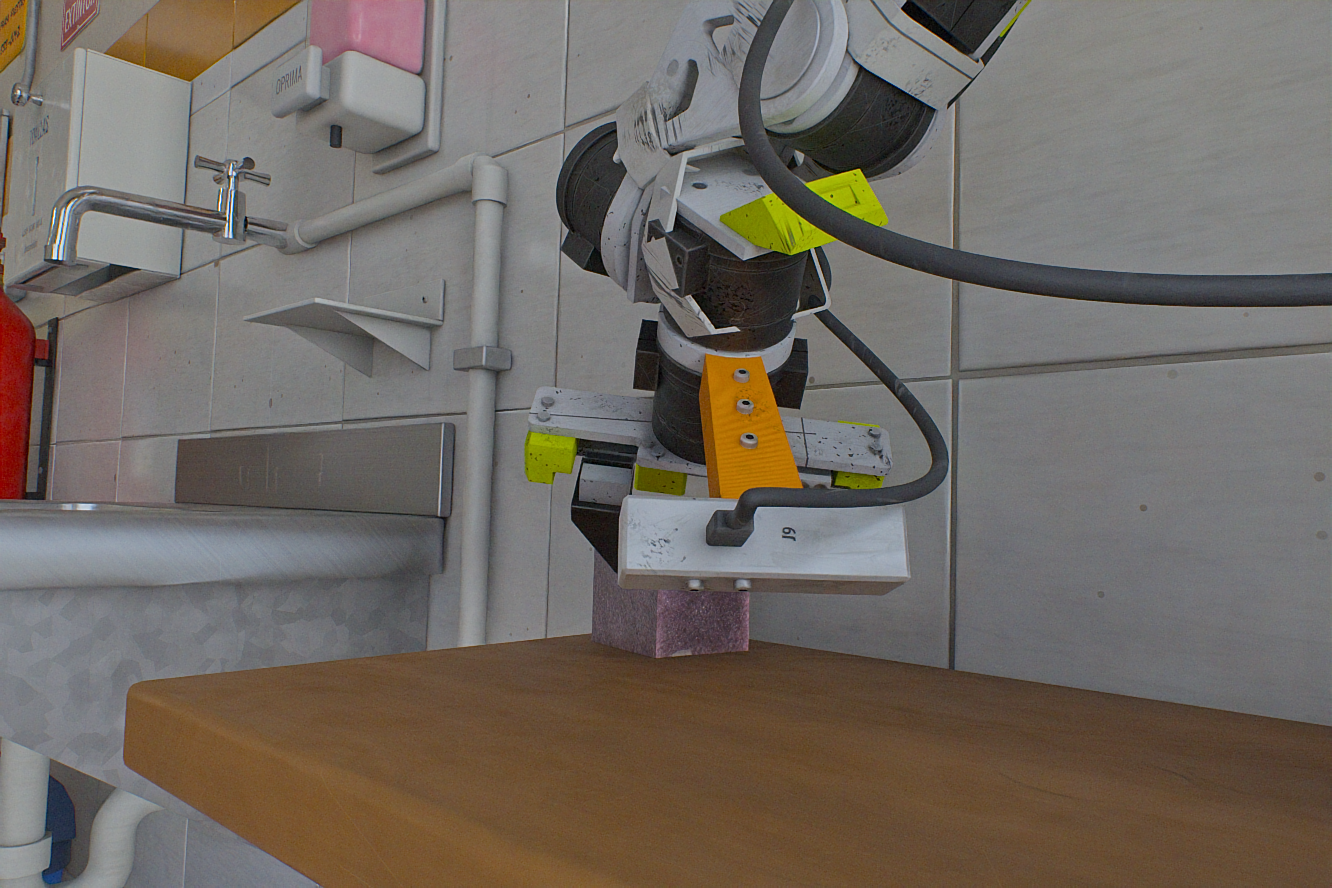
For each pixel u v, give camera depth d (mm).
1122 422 419
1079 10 444
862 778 268
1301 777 282
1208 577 392
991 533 456
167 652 629
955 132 485
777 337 377
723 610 489
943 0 317
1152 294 162
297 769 274
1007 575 449
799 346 408
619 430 426
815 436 434
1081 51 442
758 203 320
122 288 1268
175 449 1172
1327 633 363
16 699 567
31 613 573
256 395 1024
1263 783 274
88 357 1435
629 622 485
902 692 396
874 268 510
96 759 597
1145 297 162
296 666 415
